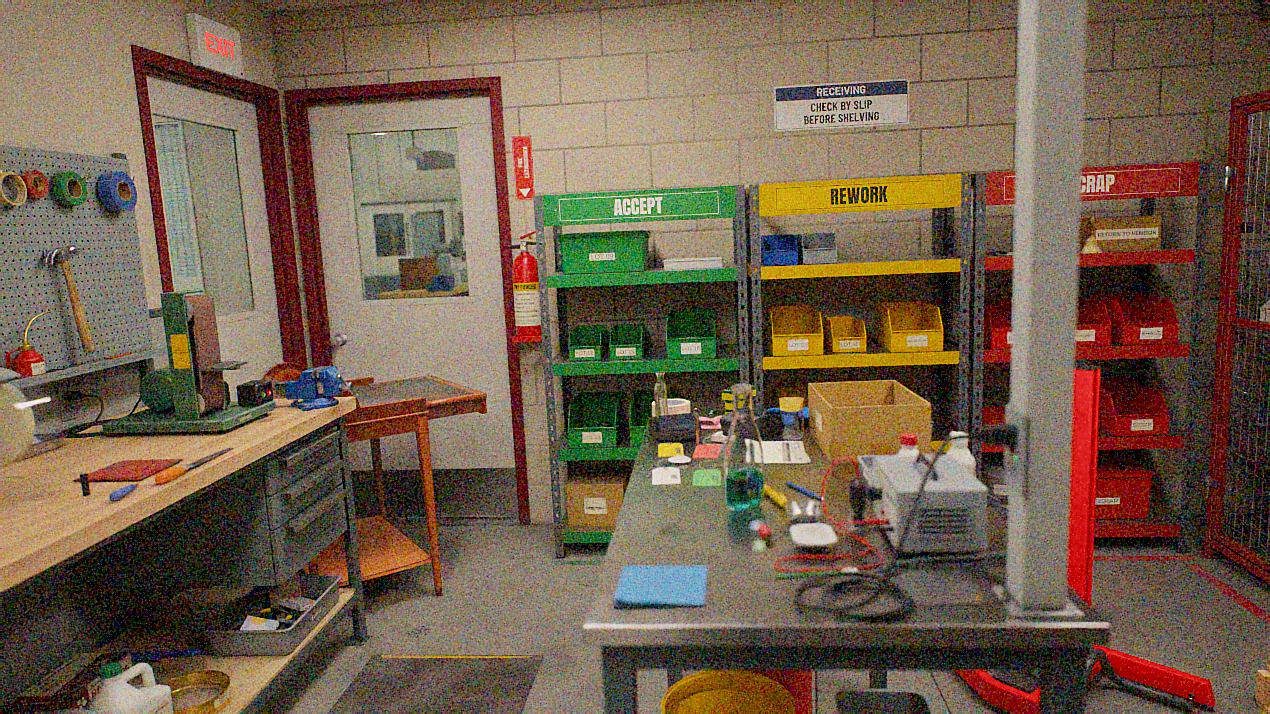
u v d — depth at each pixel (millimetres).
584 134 3919
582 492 3791
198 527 2515
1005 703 2423
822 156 3837
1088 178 3327
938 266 3433
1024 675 2576
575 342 3876
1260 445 3200
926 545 1342
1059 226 1069
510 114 3935
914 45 3727
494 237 4109
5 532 1686
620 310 4032
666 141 3890
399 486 4356
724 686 2057
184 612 2923
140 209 3011
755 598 1231
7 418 1745
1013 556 1174
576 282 3579
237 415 2537
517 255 4036
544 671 2807
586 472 3971
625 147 3911
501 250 4068
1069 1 1027
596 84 3878
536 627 3124
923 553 1366
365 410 3189
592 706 2587
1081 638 1108
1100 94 3689
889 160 3813
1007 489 3656
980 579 1259
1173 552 3527
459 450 4296
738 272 3508
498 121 3934
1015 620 1128
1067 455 1113
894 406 1863
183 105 3402
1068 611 1138
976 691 2527
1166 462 3909
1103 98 3690
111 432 2505
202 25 3343
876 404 2163
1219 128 3666
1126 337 3424
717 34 3796
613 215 3520
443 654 2954
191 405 2485
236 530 2505
